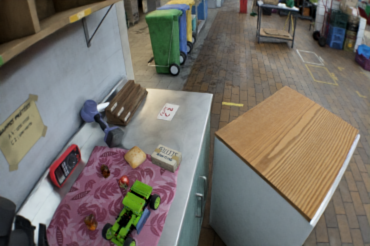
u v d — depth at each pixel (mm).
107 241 604
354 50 4216
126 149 917
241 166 963
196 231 1160
